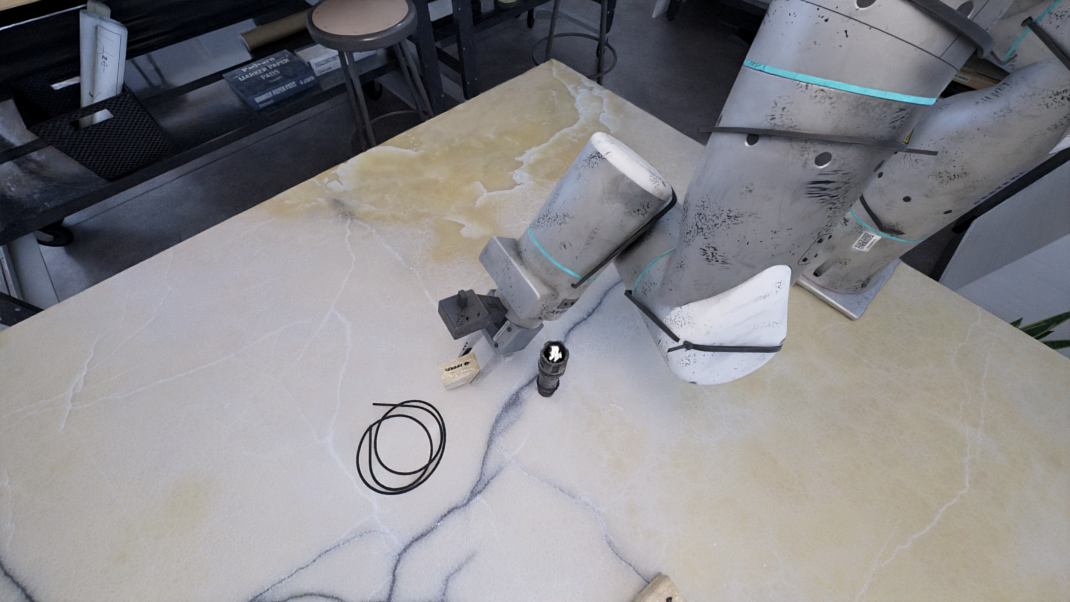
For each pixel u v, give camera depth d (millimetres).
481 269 650
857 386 548
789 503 471
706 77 2321
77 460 491
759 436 512
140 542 446
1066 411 531
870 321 603
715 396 539
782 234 241
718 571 435
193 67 1716
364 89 2234
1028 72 364
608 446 504
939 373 559
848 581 431
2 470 485
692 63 2401
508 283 386
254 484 478
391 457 495
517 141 824
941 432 516
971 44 177
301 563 437
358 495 473
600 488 478
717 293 278
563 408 529
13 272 1353
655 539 451
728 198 248
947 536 454
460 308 389
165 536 449
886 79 183
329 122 2072
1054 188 1263
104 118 1253
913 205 480
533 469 489
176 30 1447
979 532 456
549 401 534
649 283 342
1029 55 362
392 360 564
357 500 470
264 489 475
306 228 694
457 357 544
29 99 1289
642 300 351
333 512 463
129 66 1717
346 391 540
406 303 614
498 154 802
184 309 606
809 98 200
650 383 548
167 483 478
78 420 517
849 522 461
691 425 519
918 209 479
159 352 568
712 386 547
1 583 426
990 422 523
